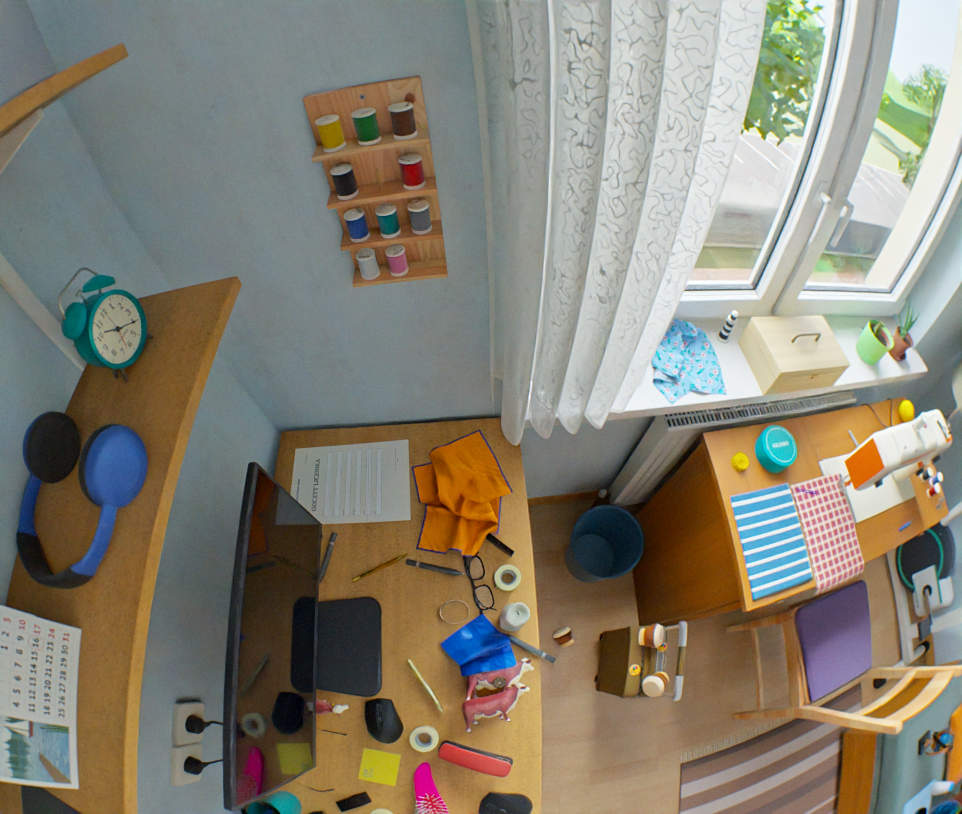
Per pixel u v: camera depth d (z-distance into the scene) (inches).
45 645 9.40
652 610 45.66
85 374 19.07
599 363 24.35
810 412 35.03
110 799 7.03
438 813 20.25
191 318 19.77
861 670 21.86
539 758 22.87
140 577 12.15
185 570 26.86
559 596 54.93
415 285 28.94
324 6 14.10
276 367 36.76
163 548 24.97
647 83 13.54
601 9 10.40
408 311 31.03
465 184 22.42
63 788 6.94
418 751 24.79
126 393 17.53
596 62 12.64
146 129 18.44
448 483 37.22
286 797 21.95
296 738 20.23
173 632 23.77
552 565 57.90
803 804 20.45
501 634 28.92
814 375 29.04
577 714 43.94
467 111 18.74
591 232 18.12
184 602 25.85
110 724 8.86
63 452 14.70
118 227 22.57
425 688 27.55
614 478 57.32
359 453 41.57
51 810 6.11
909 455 19.56
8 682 7.41
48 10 10.76
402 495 38.29
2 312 14.17
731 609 27.79
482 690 27.18
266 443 43.22
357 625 31.39
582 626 51.56
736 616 45.69
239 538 20.83
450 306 30.52
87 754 8.03
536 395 29.58
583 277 20.66
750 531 28.55
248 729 15.90
